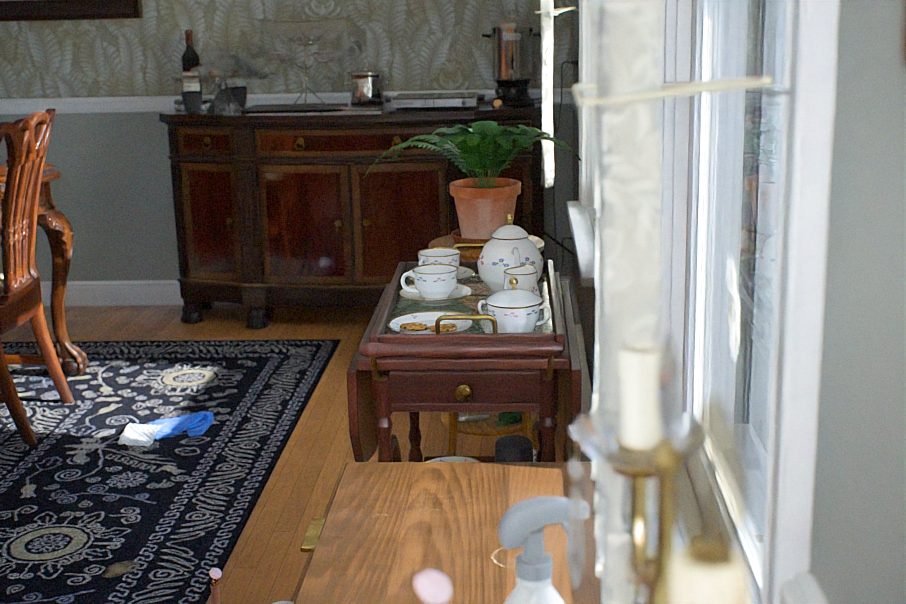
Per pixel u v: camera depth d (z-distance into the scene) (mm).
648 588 663
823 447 841
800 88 803
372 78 4932
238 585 2840
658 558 618
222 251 4994
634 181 855
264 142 4813
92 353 4704
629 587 964
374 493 1834
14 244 3788
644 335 872
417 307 2426
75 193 5344
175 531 3123
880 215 701
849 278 769
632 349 747
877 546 713
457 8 5060
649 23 850
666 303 1849
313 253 4879
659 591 619
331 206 4820
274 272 4940
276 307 5347
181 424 3856
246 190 4865
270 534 3104
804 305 838
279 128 5153
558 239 5279
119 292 5431
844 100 777
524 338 2119
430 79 5139
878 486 710
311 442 3732
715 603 460
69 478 3484
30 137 3660
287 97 5168
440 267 2483
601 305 1001
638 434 740
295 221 4860
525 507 1099
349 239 4847
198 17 5126
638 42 859
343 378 4343
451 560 1612
